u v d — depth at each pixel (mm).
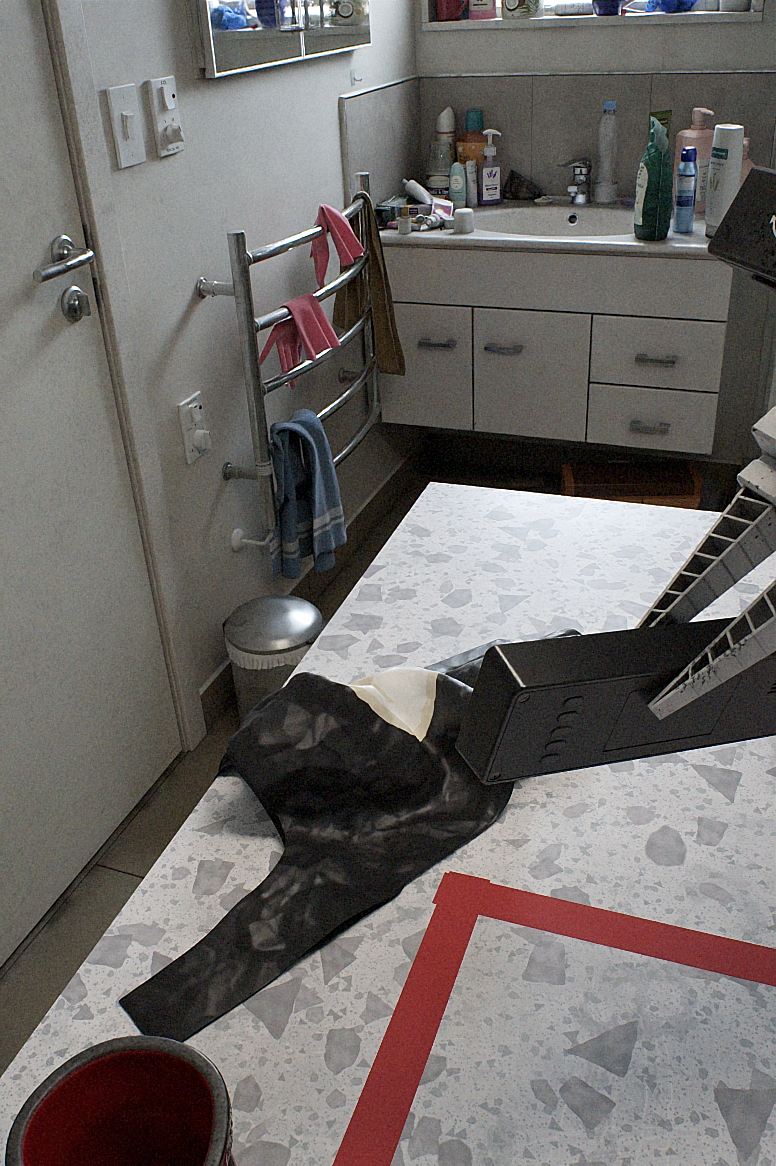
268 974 566
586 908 598
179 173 1759
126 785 1894
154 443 1790
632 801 673
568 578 921
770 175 341
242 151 1940
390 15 2482
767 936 574
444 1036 531
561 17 2498
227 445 2053
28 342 1478
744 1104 490
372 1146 482
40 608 1592
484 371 2521
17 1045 1512
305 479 2151
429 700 698
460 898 610
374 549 2768
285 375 1994
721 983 549
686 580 424
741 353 2744
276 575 2184
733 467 2898
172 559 1901
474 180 2626
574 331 2390
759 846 633
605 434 2487
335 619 882
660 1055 515
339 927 593
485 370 2519
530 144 2668
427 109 2718
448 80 2662
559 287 2352
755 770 692
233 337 2013
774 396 2266
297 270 2225
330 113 2260
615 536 983
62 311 1537
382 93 2482
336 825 656
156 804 1950
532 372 2477
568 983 555
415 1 2604
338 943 586
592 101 2562
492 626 860
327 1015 545
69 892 1768
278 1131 491
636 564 936
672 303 2277
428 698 698
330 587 2609
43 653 1614
